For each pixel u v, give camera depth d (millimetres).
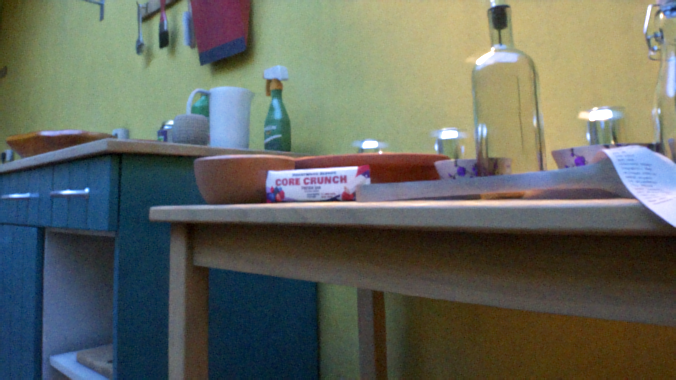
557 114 842
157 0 1881
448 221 368
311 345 1147
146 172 892
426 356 976
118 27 2152
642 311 306
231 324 990
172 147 919
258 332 1038
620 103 774
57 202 1012
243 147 1199
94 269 1171
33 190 1131
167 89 1803
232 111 1191
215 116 1197
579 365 779
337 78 1209
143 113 1919
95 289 1167
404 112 1061
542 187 364
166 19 1764
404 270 434
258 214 525
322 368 1163
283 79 1179
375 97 1120
